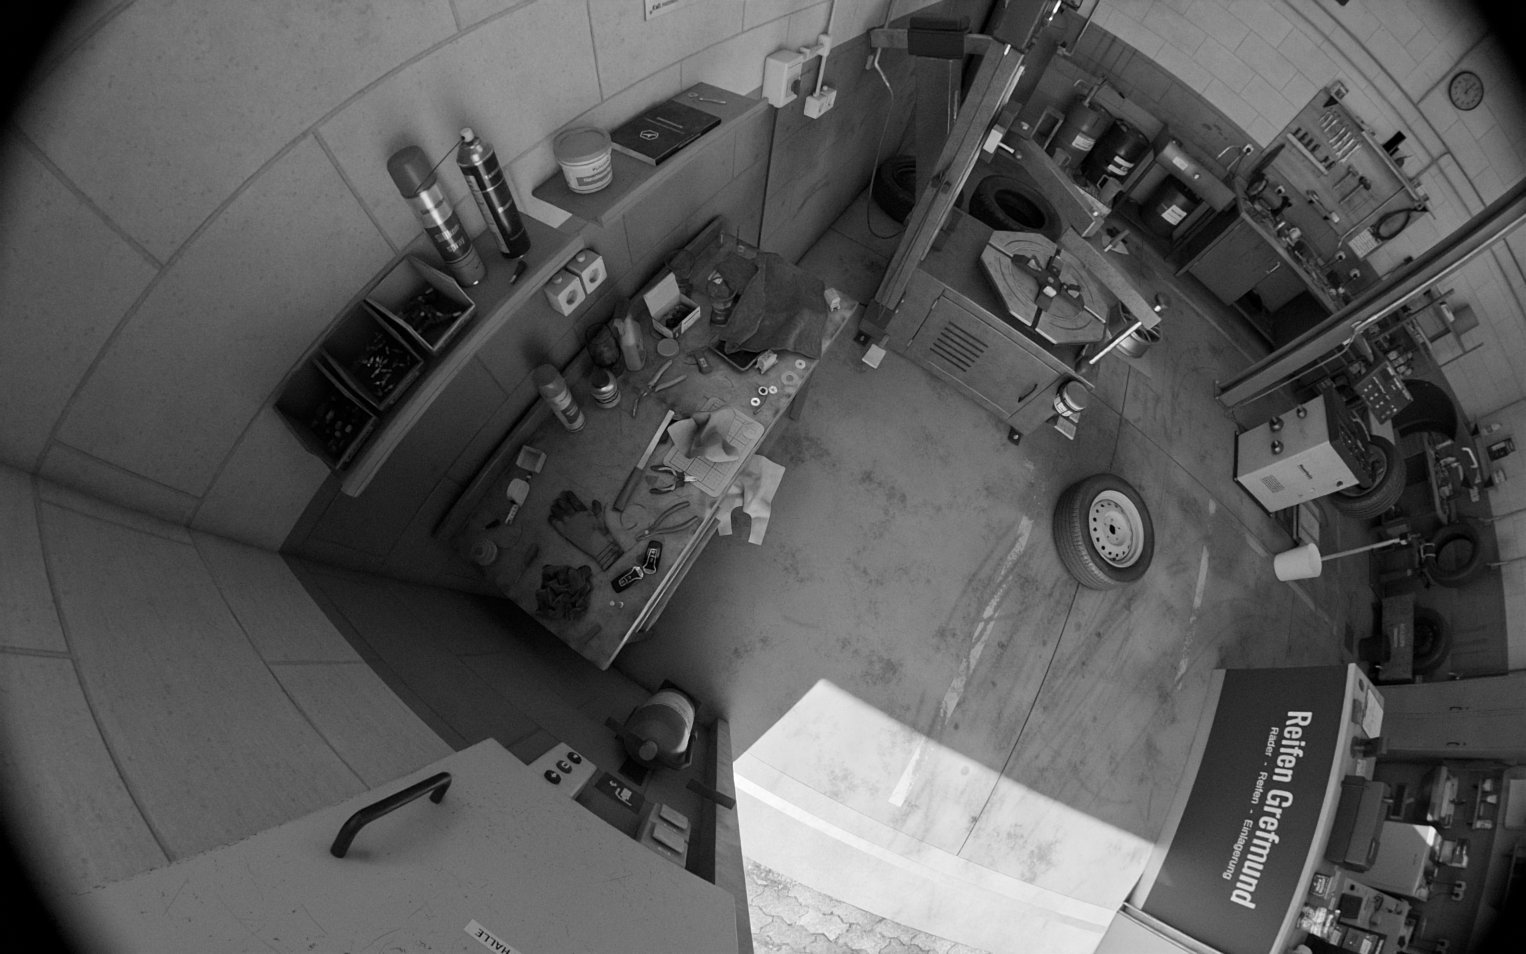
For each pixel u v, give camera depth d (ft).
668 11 2.192
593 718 3.488
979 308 6.016
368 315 1.833
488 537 3.463
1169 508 7.661
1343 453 5.547
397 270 1.859
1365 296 4.862
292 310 1.444
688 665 5.916
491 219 1.906
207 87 0.615
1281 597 7.392
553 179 2.439
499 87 1.718
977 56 9.116
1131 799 5.744
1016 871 5.278
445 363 1.902
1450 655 4.976
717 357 4.229
